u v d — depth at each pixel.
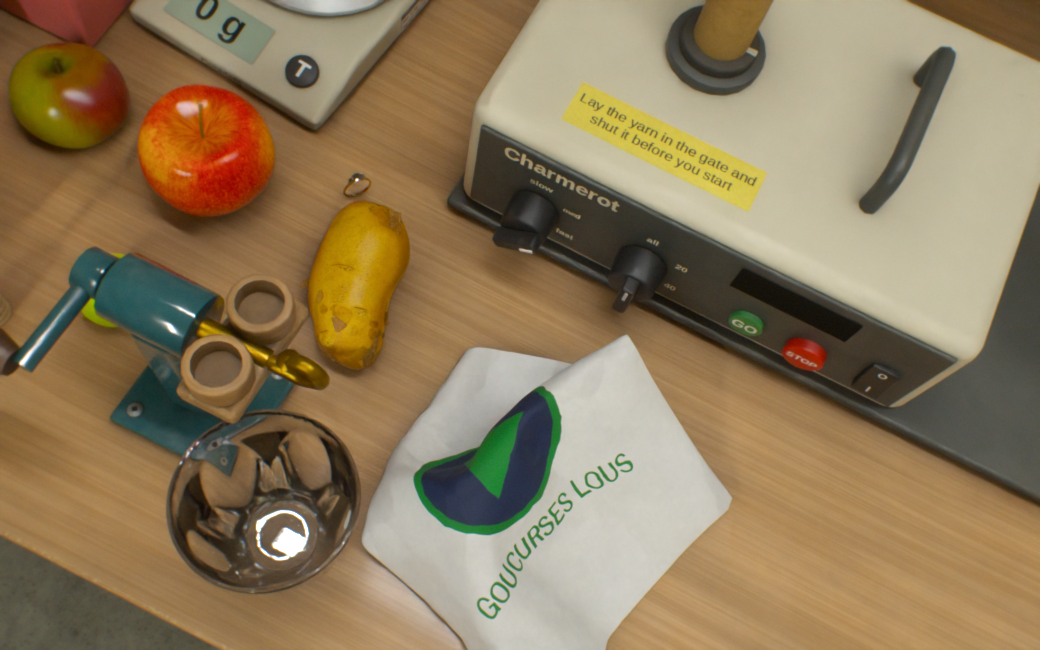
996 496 0.661
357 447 0.614
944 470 0.663
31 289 0.623
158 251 0.643
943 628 0.624
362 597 0.582
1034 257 0.717
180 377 0.535
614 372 0.566
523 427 0.558
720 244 0.577
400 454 0.582
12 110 0.665
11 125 0.661
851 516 0.642
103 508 0.581
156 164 0.598
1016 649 0.625
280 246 0.656
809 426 0.661
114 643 1.349
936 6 0.810
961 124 0.619
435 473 0.566
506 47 0.740
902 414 0.658
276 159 0.679
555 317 0.665
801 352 0.620
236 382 0.464
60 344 0.613
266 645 0.566
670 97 0.598
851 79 0.621
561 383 0.564
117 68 0.655
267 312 0.492
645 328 0.671
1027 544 0.652
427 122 0.707
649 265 0.608
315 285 0.610
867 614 0.620
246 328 0.474
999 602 0.635
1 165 0.650
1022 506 0.661
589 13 0.613
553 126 0.579
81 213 0.646
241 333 0.482
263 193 0.669
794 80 0.615
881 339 0.583
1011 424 0.666
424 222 0.677
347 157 0.687
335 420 0.618
